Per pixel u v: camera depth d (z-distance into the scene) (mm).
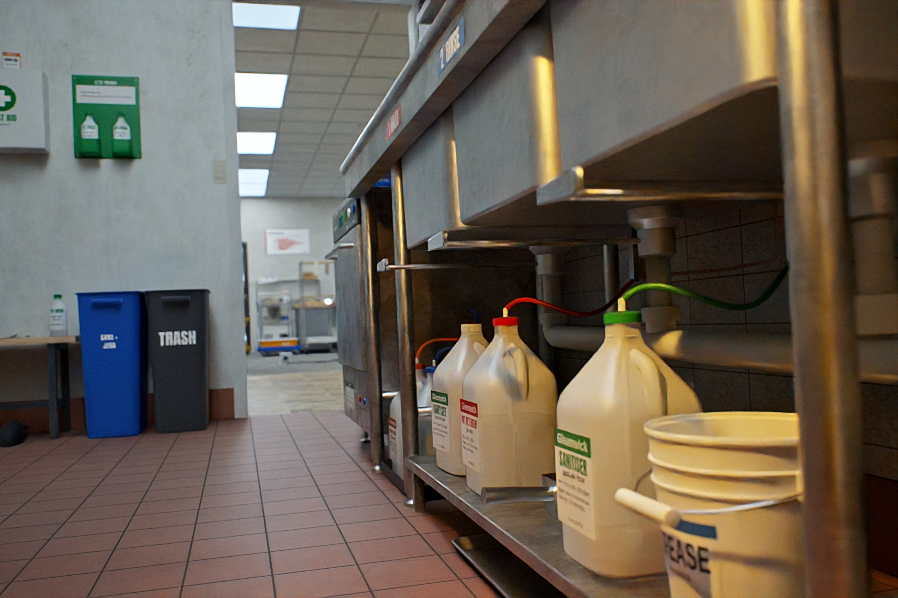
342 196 15618
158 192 3810
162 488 2191
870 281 823
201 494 2087
